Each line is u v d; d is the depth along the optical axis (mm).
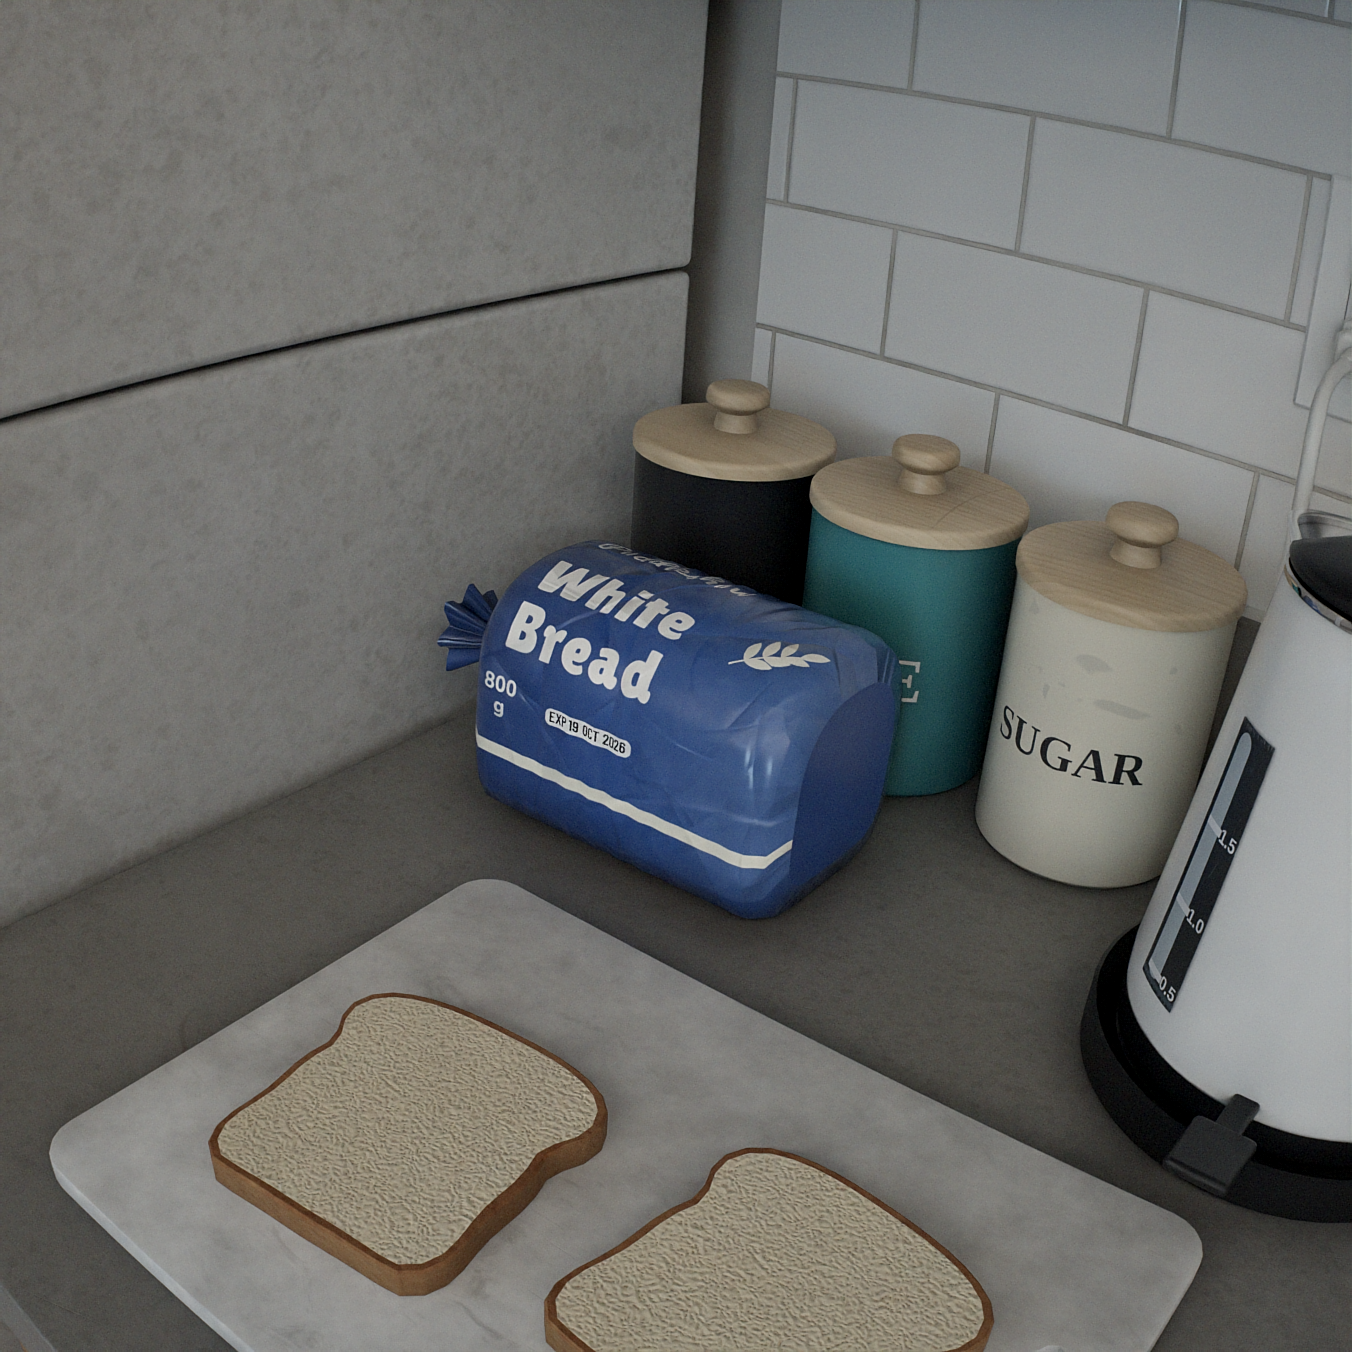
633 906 635
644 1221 461
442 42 625
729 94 823
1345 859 443
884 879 665
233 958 580
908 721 706
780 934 624
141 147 529
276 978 572
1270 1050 473
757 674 589
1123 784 637
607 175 742
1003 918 643
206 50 533
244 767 690
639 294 796
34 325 521
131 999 550
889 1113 513
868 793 652
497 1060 507
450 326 697
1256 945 472
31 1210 445
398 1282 419
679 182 788
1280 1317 438
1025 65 690
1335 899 448
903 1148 498
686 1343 402
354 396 665
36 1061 511
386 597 728
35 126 488
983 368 768
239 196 575
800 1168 470
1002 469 781
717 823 598
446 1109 483
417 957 575
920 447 686
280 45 560
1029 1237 461
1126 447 728
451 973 568
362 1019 520
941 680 698
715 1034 547
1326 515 521
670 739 601
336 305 638
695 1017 555
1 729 572
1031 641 639
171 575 618
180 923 597
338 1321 411
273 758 704
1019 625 649
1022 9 679
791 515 745
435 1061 504
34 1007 538
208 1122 481
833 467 727
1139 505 638
